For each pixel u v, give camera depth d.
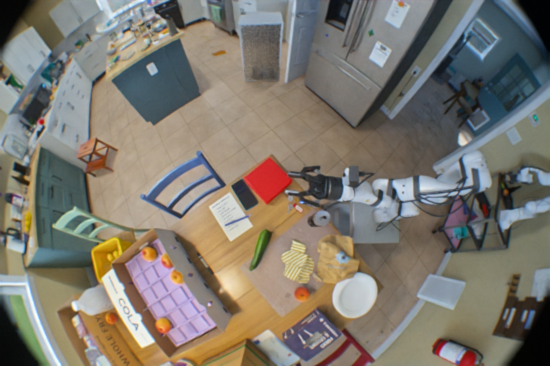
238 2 1.897
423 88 2.441
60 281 0.655
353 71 1.336
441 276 1.185
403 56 0.874
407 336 0.910
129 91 1.264
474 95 1.686
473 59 1.815
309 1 1.148
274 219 0.772
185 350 0.408
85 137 1.586
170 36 1.160
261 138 1.800
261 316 0.611
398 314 1.157
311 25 1.479
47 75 0.989
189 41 2.641
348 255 0.712
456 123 2.193
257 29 1.396
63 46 1.253
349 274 0.651
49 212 0.713
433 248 1.399
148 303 0.528
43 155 0.798
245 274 0.679
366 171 1.709
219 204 0.786
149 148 1.728
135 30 1.124
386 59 0.993
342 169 1.706
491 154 0.919
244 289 0.655
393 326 1.109
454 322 0.616
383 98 1.621
